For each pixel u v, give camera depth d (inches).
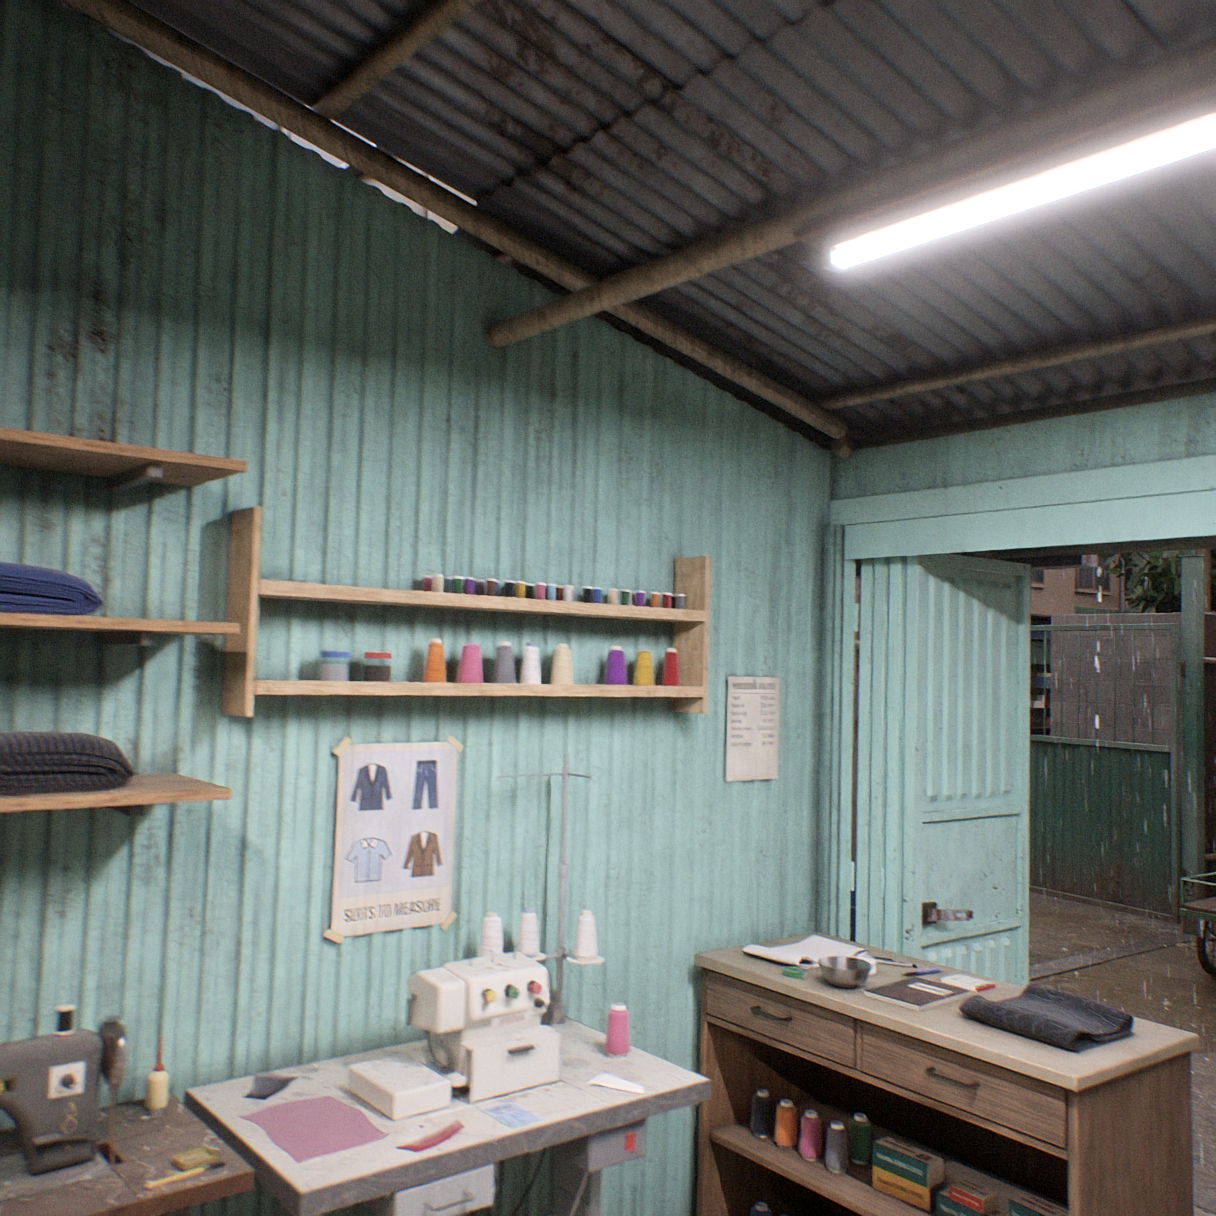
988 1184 113.01
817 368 133.76
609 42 87.59
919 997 108.59
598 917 119.12
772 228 82.71
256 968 96.93
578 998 117.29
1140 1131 96.96
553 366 117.19
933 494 130.73
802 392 141.14
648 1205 121.70
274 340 98.85
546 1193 114.31
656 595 120.02
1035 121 66.78
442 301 109.58
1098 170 64.28
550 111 96.84
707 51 86.18
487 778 111.25
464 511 110.45
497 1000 93.57
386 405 105.65
